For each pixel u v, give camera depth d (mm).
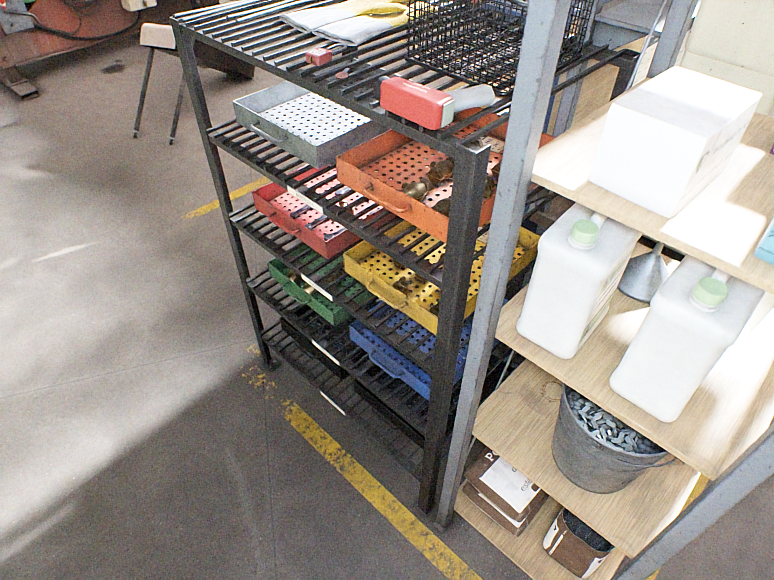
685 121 647
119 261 2732
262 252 2786
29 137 3696
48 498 1822
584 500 1210
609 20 1136
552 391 1428
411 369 1581
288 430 2028
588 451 1096
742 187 763
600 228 895
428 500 1713
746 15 1023
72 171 3365
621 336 1050
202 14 1222
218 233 2901
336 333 2074
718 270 780
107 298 2537
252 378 2203
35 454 1943
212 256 2762
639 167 699
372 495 1844
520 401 1405
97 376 2204
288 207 1667
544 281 923
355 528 1762
